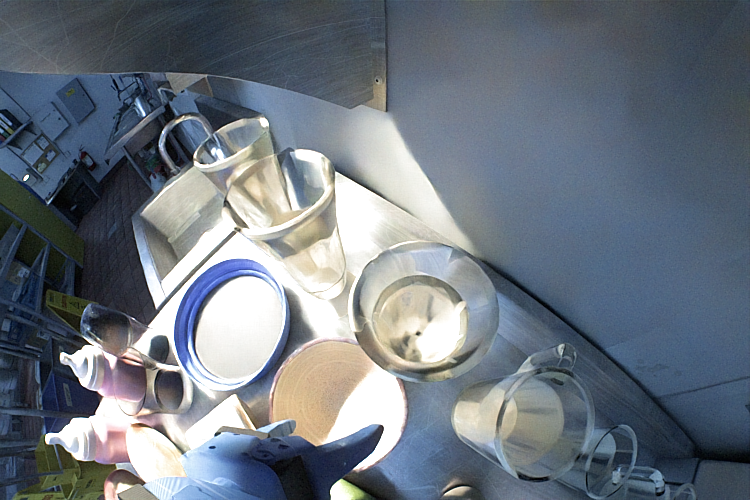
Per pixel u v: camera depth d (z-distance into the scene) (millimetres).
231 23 62
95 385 141
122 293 1251
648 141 73
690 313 98
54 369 514
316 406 234
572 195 136
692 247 80
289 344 284
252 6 61
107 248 1472
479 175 181
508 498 196
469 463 221
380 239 325
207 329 283
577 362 209
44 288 843
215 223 592
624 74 58
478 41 99
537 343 242
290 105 268
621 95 68
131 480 131
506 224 199
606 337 191
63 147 1031
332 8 93
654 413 156
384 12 107
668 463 149
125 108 1277
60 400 446
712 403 88
